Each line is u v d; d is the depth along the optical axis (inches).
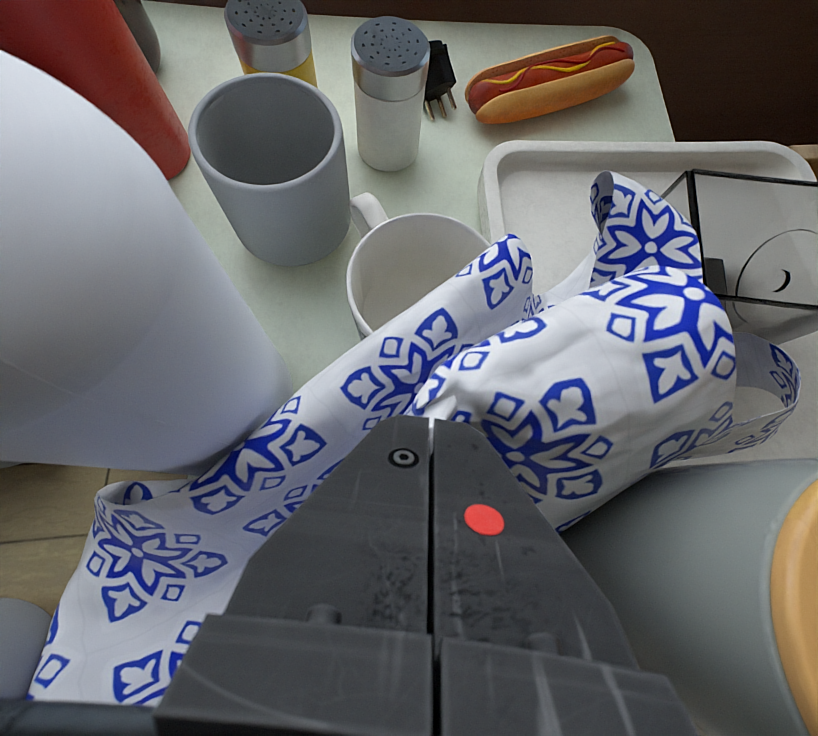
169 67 13.52
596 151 12.23
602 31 15.60
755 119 27.08
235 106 9.44
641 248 8.48
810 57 23.57
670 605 5.42
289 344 10.99
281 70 10.51
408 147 12.24
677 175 12.86
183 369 4.45
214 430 6.10
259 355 6.74
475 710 2.21
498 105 12.74
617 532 6.95
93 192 3.12
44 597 8.87
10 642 7.29
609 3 20.05
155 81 10.64
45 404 3.26
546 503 6.50
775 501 4.71
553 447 5.59
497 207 11.32
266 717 2.08
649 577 5.87
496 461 4.56
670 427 5.85
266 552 3.19
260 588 2.93
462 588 3.11
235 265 11.57
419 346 7.49
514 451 5.82
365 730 2.07
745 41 22.35
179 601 8.12
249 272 11.54
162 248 3.63
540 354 5.42
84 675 7.23
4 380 2.95
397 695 2.22
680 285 5.78
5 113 2.88
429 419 5.37
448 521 3.69
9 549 9.09
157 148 11.23
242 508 7.39
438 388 5.49
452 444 4.74
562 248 11.73
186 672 2.20
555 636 2.65
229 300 5.35
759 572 4.38
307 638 2.42
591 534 7.71
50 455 4.19
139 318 3.50
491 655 2.46
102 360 3.36
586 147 12.21
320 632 2.46
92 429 3.98
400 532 3.51
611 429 5.54
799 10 21.26
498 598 3.08
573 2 19.88
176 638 7.92
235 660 2.27
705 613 4.88
